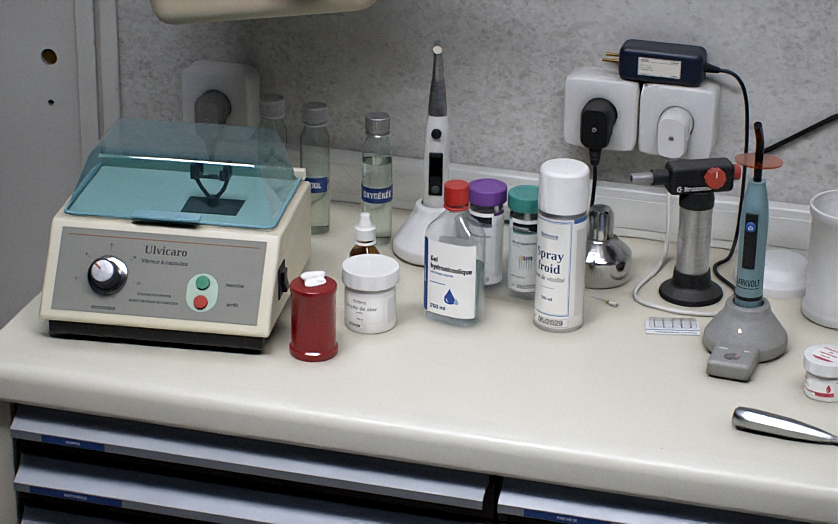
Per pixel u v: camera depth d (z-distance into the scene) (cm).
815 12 259.6
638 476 226.6
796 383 240.9
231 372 241.3
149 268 245.4
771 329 244.9
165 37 282.2
